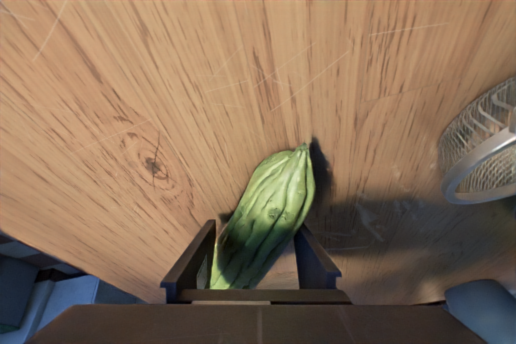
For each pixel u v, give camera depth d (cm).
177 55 8.8
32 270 201.1
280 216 11.8
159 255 19.8
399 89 10.9
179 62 9.0
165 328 5.9
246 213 12.6
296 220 12.3
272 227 12.0
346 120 11.9
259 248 13.1
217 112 10.8
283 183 11.1
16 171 11.9
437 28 9.2
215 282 16.9
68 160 11.8
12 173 12.0
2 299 177.6
